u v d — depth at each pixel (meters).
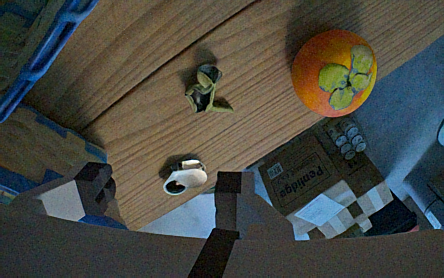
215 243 0.062
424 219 2.077
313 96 0.225
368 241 0.064
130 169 0.280
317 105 0.231
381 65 0.282
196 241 0.065
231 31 0.227
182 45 0.224
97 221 0.166
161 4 0.201
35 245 0.054
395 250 0.059
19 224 0.059
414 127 1.745
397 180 2.063
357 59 0.211
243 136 0.291
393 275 0.052
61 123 0.232
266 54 0.246
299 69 0.225
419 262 0.055
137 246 0.060
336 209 1.195
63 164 0.185
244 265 0.057
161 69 0.231
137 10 0.199
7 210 0.064
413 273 0.052
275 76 0.260
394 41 0.269
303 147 1.309
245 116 0.277
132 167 0.279
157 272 0.054
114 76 0.223
